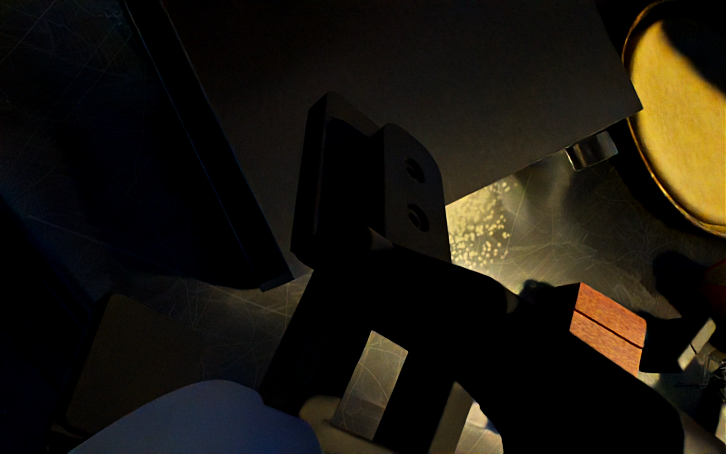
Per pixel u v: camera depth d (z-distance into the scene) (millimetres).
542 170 467
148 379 155
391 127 111
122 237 321
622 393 53
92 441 77
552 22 419
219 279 340
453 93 366
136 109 339
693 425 50
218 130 301
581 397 56
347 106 118
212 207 346
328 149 105
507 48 394
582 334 417
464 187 355
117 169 327
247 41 312
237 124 300
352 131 115
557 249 457
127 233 323
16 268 1084
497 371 66
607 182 497
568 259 460
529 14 410
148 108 342
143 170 333
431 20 370
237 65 307
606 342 425
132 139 334
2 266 1075
